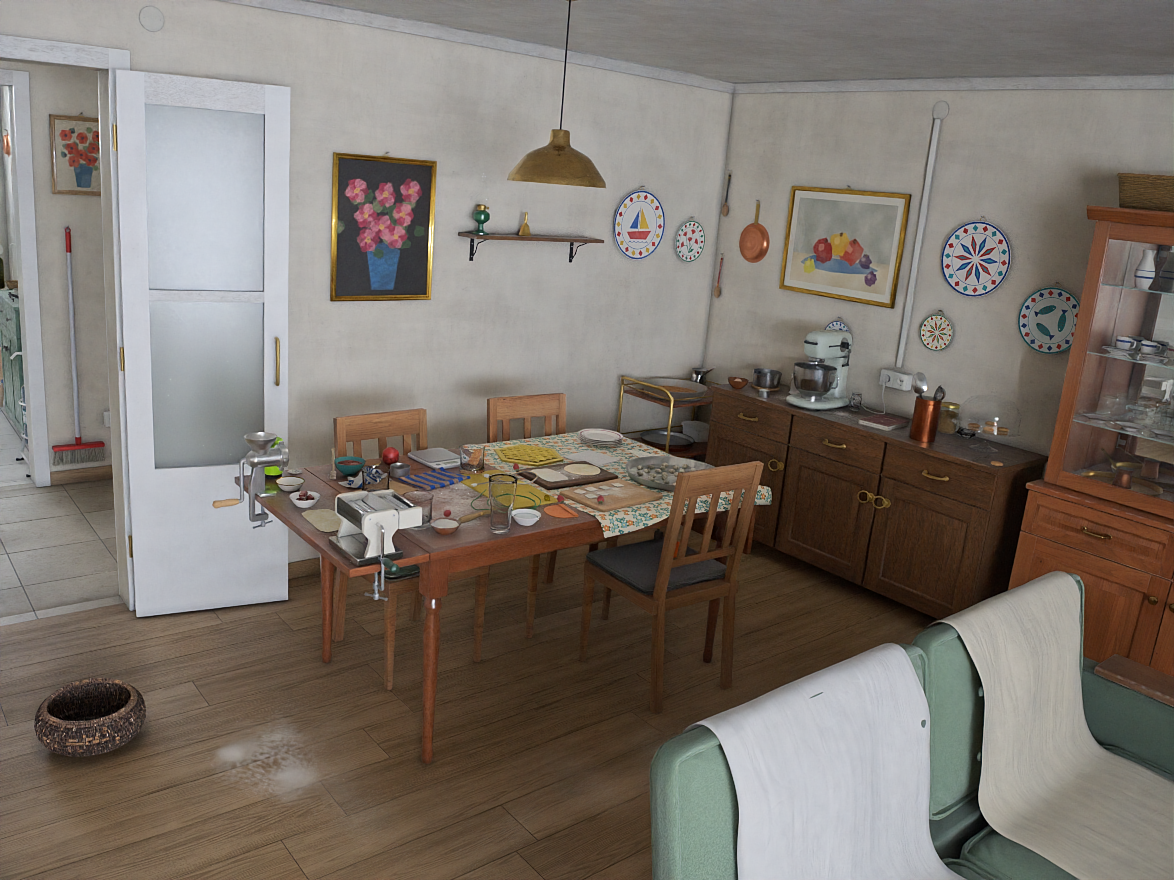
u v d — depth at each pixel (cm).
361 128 391.5
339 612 365.1
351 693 333.6
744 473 333.2
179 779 278.1
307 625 380.0
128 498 367.1
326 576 342.8
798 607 436.9
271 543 389.5
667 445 492.1
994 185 411.3
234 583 386.6
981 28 303.9
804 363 468.8
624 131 479.3
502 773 295.9
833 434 437.4
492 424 400.1
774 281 511.7
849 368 479.9
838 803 182.1
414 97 403.0
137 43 330.6
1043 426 405.2
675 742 167.0
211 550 378.7
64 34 315.6
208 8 342.5
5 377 595.9
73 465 514.4
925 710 201.9
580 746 313.9
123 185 330.4
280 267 362.6
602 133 470.9
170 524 368.6
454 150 421.4
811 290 491.7
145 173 332.7
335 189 389.2
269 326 366.5
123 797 267.6
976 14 283.8
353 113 387.7
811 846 179.1
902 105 441.7
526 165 310.3
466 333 449.4
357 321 412.2
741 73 472.6
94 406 514.1
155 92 327.3
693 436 532.6
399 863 252.6
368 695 333.3
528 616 383.6
